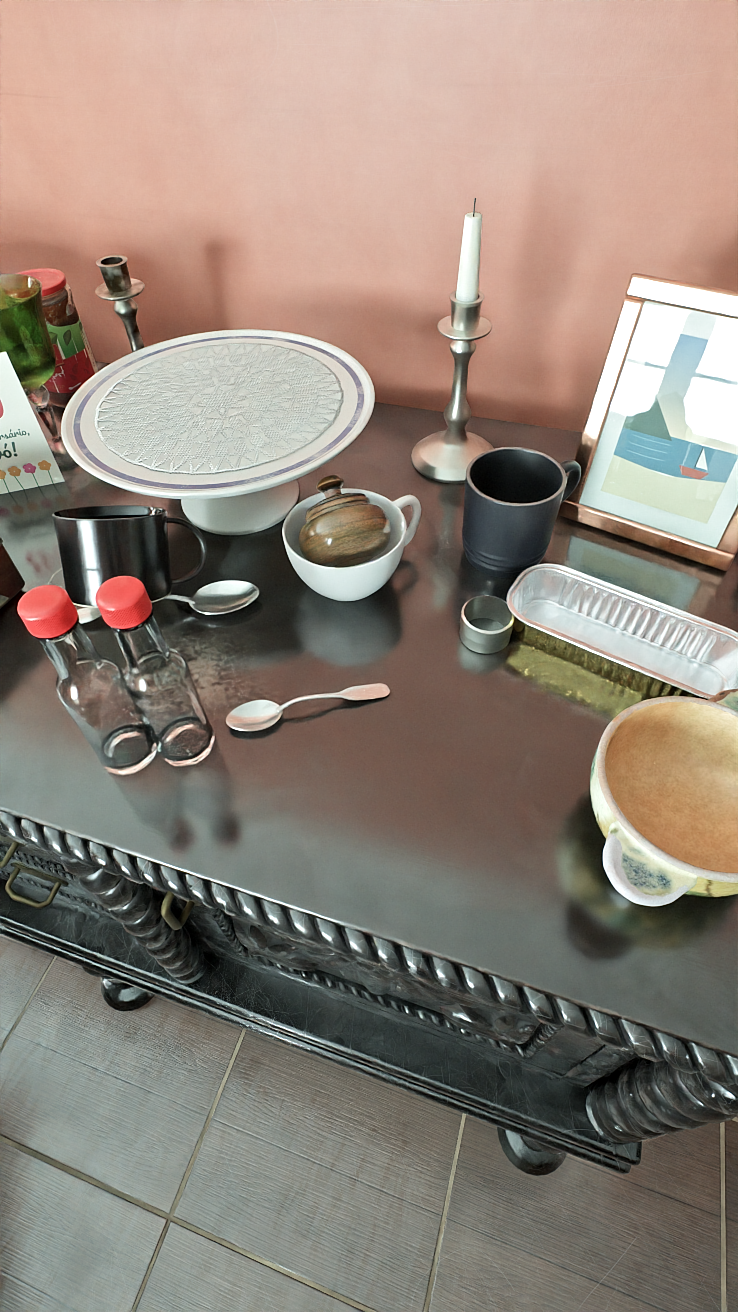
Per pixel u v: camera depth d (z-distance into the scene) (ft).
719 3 1.796
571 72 1.993
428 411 2.692
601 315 2.464
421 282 2.580
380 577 1.877
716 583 2.017
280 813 1.571
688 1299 3.262
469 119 2.155
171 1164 3.662
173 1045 4.033
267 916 1.443
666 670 1.808
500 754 1.656
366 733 1.708
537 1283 3.315
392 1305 3.279
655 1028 1.265
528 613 1.959
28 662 1.896
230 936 2.732
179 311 3.008
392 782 1.615
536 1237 3.425
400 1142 3.695
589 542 2.154
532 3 1.910
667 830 1.473
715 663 1.800
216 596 2.031
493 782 1.607
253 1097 3.850
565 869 1.464
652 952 1.349
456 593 2.023
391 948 1.381
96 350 3.318
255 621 1.972
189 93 2.352
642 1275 3.322
